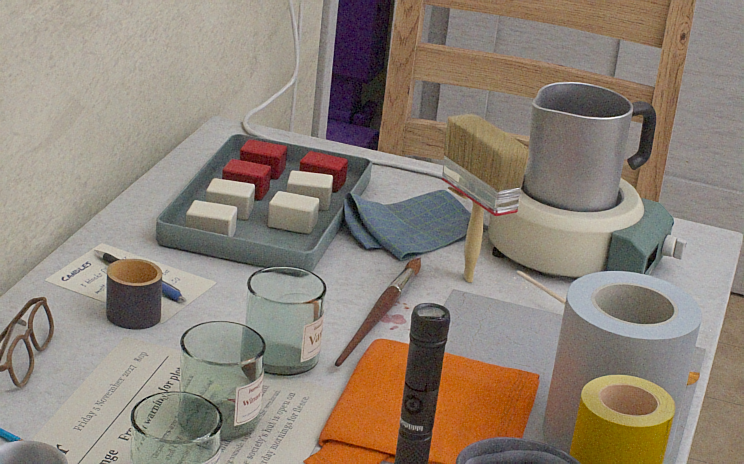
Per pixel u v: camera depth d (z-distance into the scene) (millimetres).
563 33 3231
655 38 2065
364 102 3952
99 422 1363
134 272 1542
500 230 1712
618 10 2069
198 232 1655
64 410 1374
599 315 1333
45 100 1592
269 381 1454
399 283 1621
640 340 1304
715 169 3242
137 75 1806
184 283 1607
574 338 1341
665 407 1257
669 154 3263
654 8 2049
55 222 1681
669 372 1327
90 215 1767
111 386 1418
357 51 3660
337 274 1659
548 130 1654
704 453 2760
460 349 1538
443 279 1672
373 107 3820
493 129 1612
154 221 1729
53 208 1669
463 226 1775
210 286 1607
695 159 3248
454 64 2147
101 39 1688
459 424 1402
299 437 1375
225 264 1655
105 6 1678
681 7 2030
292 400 1428
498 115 3353
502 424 1416
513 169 1574
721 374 3021
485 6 2120
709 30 3126
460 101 3353
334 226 1714
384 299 1585
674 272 1740
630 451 1237
